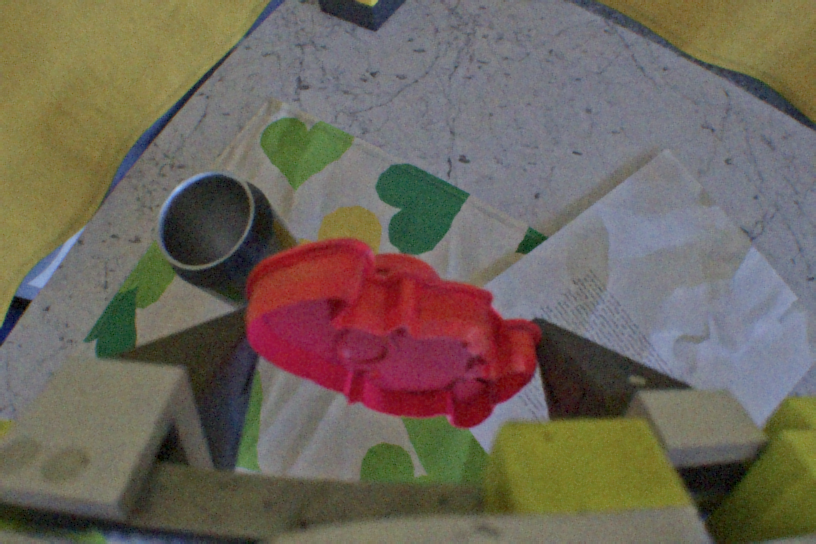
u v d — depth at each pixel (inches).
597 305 12.63
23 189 11.29
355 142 14.42
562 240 13.22
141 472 2.19
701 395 3.10
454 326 4.19
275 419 12.02
